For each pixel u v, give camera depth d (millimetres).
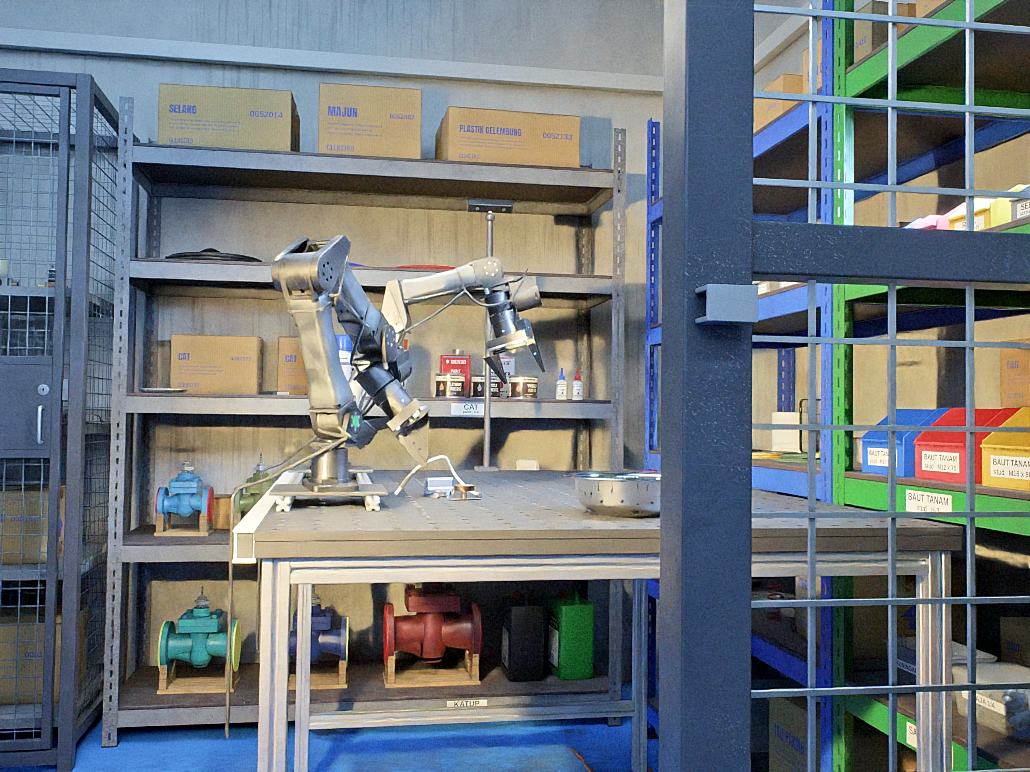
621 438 3292
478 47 3775
